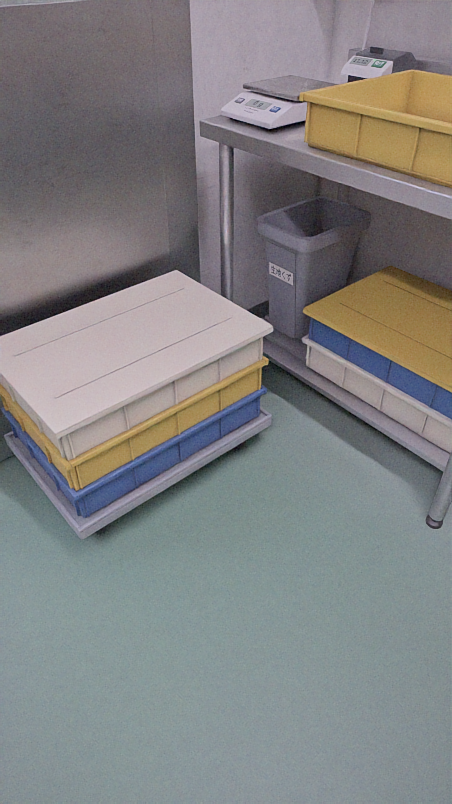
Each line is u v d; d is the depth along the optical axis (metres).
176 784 0.978
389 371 1.404
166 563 1.323
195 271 1.700
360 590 1.265
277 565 1.317
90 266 1.450
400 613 1.222
